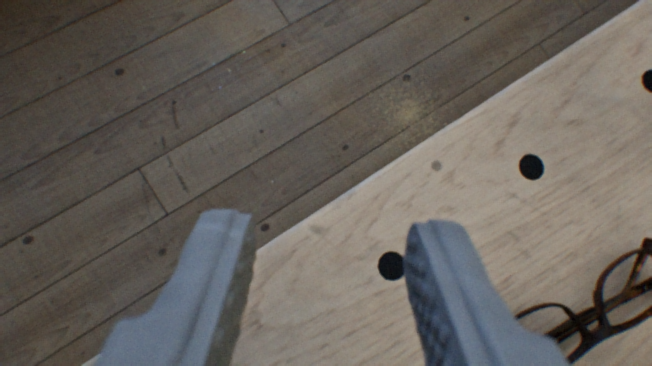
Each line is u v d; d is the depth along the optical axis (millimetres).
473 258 81
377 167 1226
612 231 299
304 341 261
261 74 1226
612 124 313
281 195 1178
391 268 275
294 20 1265
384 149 1237
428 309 78
